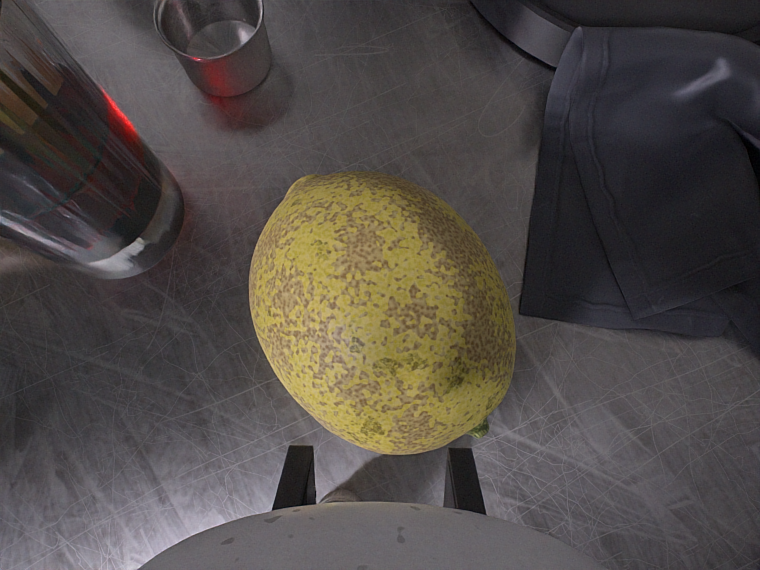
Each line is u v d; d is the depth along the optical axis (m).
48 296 0.199
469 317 0.131
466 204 0.209
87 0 0.229
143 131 0.215
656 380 0.194
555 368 0.194
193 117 0.217
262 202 0.208
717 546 0.181
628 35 0.185
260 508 0.183
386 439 0.138
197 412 0.190
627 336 0.197
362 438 0.140
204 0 0.212
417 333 0.126
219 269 0.202
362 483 0.185
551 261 0.202
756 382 0.194
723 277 0.182
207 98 0.219
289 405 0.191
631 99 0.204
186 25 0.216
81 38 0.225
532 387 0.193
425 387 0.129
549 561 0.054
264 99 0.219
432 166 0.212
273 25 0.227
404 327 0.126
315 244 0.133
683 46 0.183
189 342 0.196
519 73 0.222
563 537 0.181
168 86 0.220
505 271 0.203
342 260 0.129
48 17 0.227
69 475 0.185
